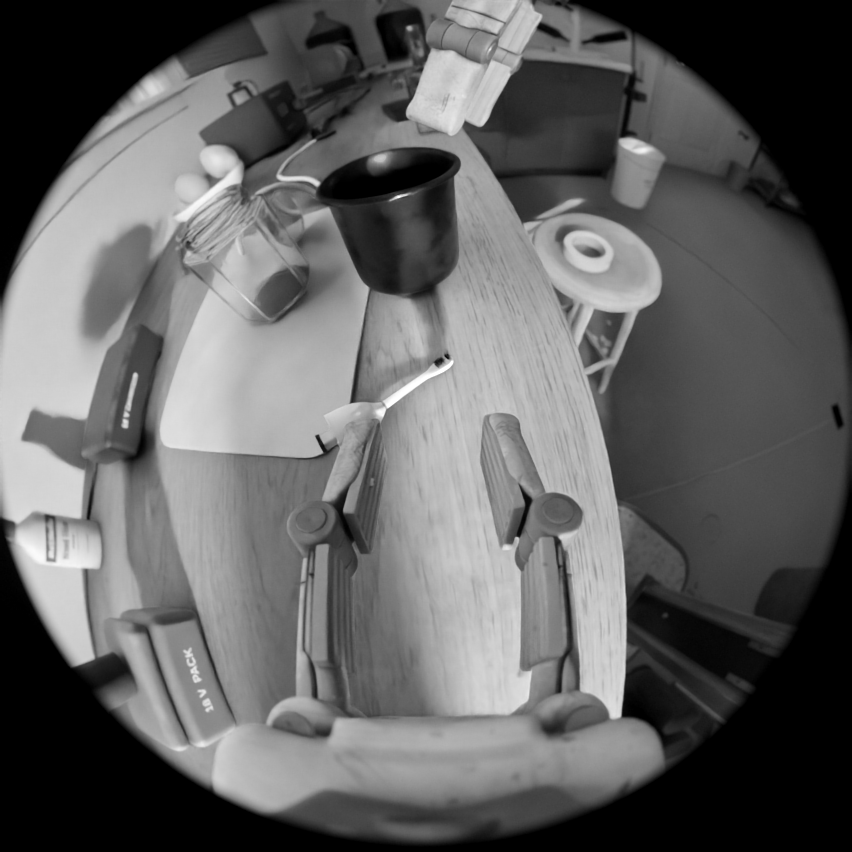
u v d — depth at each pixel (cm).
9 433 12.6
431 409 17.0
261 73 59.9
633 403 98.1
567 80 81.3
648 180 109.3
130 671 7.9
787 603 37.1
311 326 20.8
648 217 128.3
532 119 109.8
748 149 90.6
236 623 14.6
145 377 23.0
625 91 92.3
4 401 12.0
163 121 29.3
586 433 14.8
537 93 92.9
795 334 81.7
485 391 16.7
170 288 31.8
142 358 22.7
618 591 11.5
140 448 22.0
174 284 31.9
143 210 34.5
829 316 72.3
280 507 16.8
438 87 7.5
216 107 45.2
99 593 17.5
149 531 18.5
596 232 53.9
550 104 98.3
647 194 120.1
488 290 19.1
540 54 68.6
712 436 85.0
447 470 15.7
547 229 56.3
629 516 64.3
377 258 16.3
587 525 13.2
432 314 19.3
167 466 20.2
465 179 24.8
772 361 83.8
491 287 19.1
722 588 63.6
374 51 93.1
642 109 109.8
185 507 18.4
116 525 19.8
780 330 86.0
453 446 16.1
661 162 95.4
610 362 81.6
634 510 64.5
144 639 9.6
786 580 44.5
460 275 20.0
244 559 16.1
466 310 18.8
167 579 16.6
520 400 16.2
